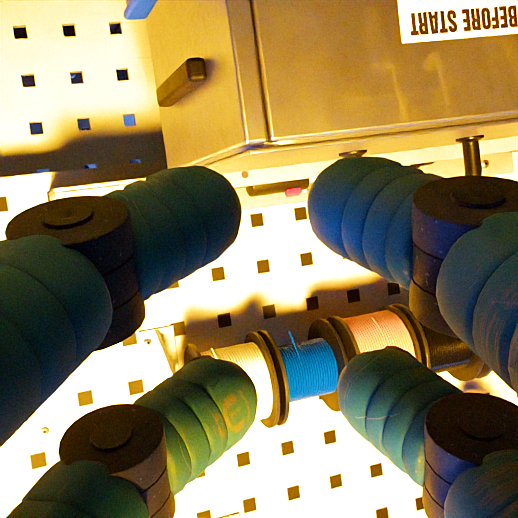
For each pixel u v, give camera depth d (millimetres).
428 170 651
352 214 103
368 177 104
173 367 536
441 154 586
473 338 83
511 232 83
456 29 353
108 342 97
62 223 94
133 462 108
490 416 111
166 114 455
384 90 342
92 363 562
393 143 399
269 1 323
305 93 329
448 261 87
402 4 344
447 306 87
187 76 357
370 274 637
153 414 117
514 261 79
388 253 99
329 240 109
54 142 603
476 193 94
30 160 597
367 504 640
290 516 617
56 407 554
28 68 596
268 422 544
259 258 604
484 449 105
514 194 93
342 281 628
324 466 626
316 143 334
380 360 126
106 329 93
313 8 330
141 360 574
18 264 85
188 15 375
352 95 337
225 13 320
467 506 101
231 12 318
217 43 337
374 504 642
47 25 600
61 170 605
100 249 92
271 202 604
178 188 107
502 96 362
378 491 643
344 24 335
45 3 599
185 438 117
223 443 123
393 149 477
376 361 126
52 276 85
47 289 84
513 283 77
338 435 630
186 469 117
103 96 615
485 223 86
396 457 118
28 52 595
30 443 548
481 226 86
